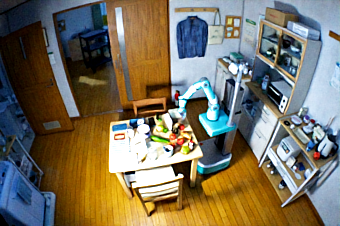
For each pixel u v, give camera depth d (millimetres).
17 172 1309
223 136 2186
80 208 1818
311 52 1470
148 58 2945
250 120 2507
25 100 2323
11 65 1915
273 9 1741
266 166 2284
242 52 3139
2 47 1688
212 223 1765
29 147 2518
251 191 2071
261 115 2224
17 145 2506
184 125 2087
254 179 2215
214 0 2583
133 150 1790
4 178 1075
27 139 2668
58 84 2713
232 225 1720
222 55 3218
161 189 1533
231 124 1851
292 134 1669
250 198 1990
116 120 3199
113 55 2750
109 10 2318
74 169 2300
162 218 1830
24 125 2658
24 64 2015
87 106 3530
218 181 2236
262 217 1750
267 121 2108
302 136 1626
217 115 1895
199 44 2921
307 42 1385
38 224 1317
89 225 1650
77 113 3147
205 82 1656
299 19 1671
